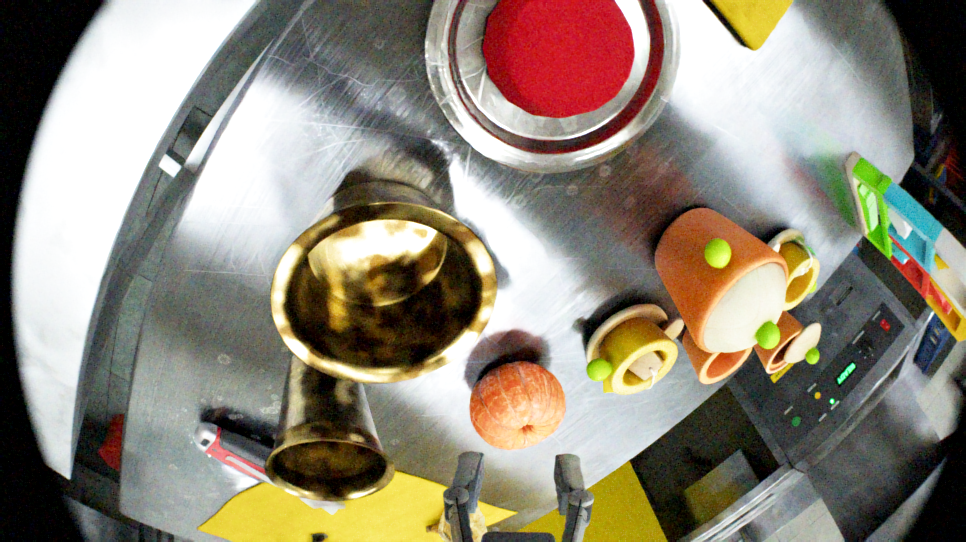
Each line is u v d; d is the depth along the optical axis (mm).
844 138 260
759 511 1540
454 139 194
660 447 2236
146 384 223
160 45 119
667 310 317
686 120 218
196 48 128
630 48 167
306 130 170
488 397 273
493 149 190
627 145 207
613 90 178
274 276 158
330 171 186
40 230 134
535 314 278
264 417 271
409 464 352
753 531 1599
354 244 211
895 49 210
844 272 1232
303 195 189
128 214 166
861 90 232
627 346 279
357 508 384
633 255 271
